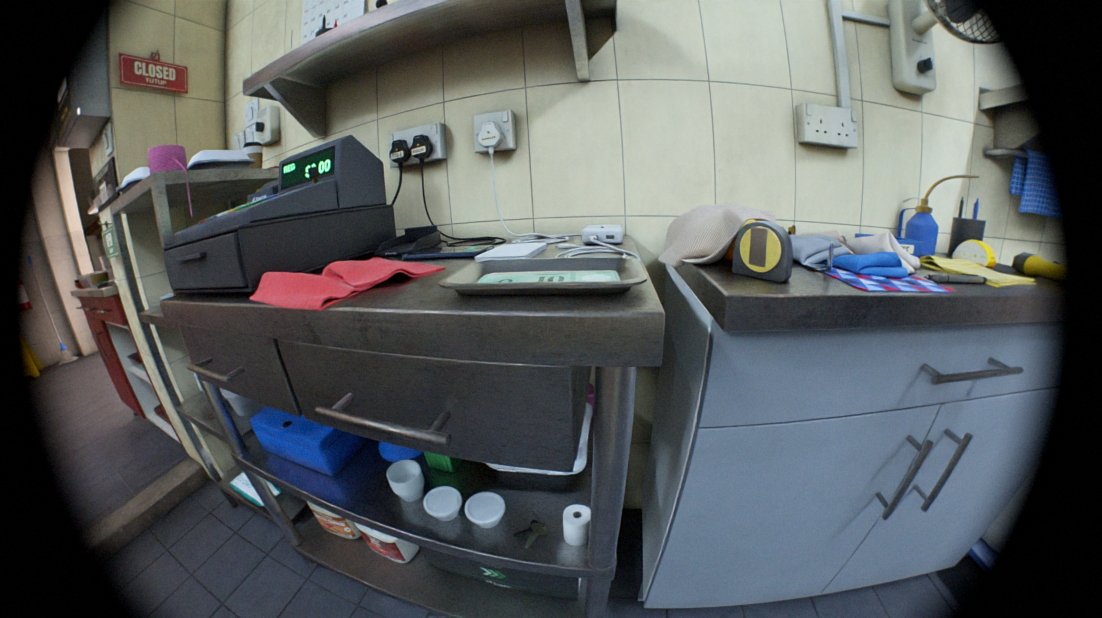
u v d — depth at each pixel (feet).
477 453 1.043
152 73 1.724
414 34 1.887
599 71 2.003
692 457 1.279
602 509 1.067
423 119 2.335
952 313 0.766
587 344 0.828
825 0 1.428
